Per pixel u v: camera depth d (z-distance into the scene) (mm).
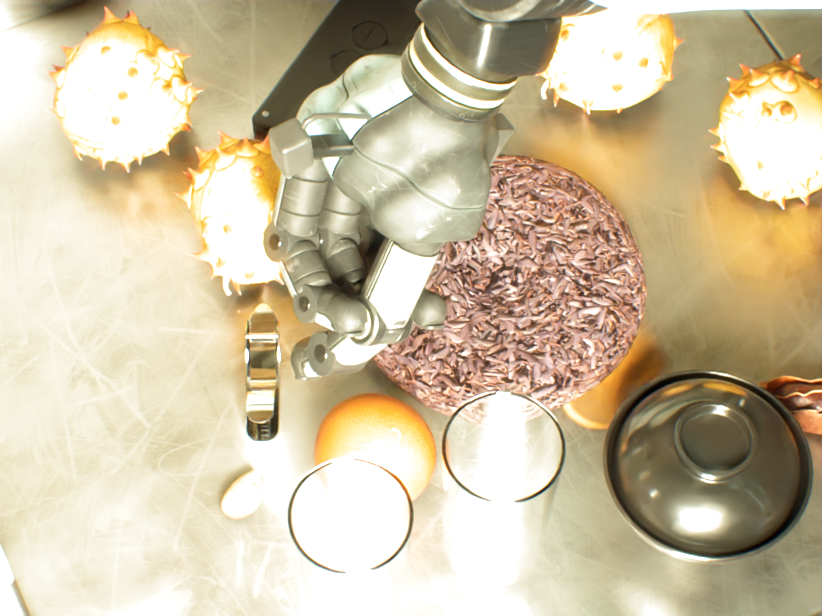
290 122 1031
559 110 1335
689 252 1281
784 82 1243
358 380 1235
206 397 1229
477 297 1242
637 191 1304
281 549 1180
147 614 1159
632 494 1124
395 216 1065
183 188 1304
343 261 1138
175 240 1284
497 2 994
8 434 1216
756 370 1239
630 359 1242
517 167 1284
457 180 1059
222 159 1218
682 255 1280
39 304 1261
